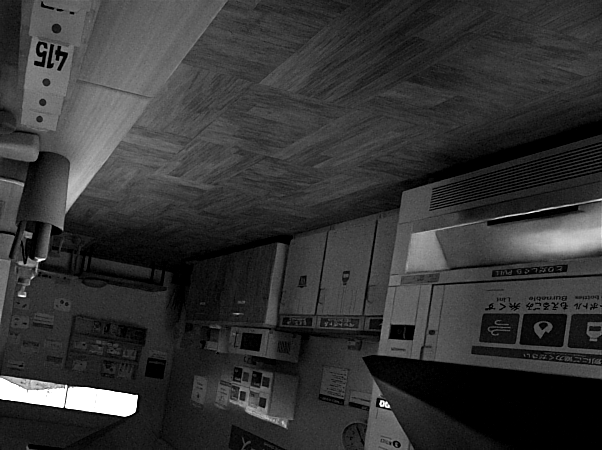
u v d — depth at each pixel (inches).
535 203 56.33
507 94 50.32
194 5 8.79
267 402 123.20
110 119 14.10
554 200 54.42
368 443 74.14
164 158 83.87
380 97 54.69
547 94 49.24
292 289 115.16
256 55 50.80
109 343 200.11
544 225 60.81
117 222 138.59
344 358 109.86
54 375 200.74
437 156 66.48
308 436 117.30
